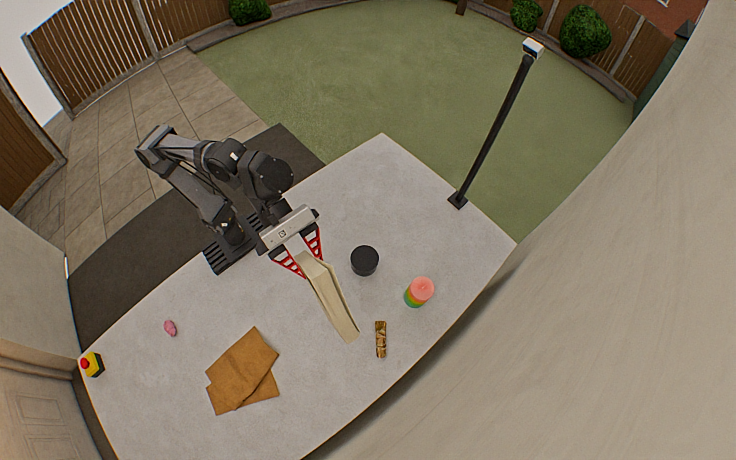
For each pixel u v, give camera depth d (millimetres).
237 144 413
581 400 145
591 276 301
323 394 645
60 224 1704
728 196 86
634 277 194
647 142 361
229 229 734
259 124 2301
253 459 534
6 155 1263
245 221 850
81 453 696
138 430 512
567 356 217
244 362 648
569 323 268
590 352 185
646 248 200
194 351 670
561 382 191
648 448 57
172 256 1642
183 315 720
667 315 115
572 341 231
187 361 653
